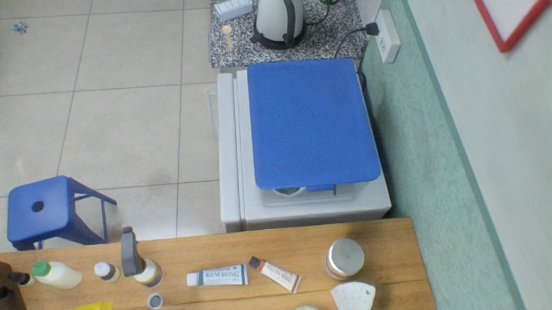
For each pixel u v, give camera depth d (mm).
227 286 897
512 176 599
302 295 890
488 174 659
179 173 1955
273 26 1222
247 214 1004
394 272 919
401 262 931
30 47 2355
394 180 1089
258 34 1304
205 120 2116
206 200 1886
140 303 875
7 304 798
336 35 1327
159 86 2225
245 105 1175
